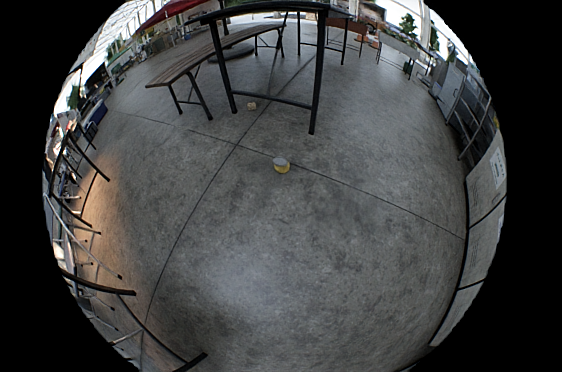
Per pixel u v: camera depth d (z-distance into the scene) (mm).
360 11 3671
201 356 310
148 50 3747
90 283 159
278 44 632
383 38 1105
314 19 4056
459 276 299
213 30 488
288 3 249
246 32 981
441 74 992
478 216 315
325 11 277
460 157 705
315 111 734
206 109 920
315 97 665
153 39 3160
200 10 3850
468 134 565
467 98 455
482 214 261
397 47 1086
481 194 319
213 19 426
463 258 358
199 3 3349
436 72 1111
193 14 3914
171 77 596
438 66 957
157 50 3641
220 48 601
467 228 449
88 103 3917
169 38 3262
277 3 257
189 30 4951
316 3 222
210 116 971
